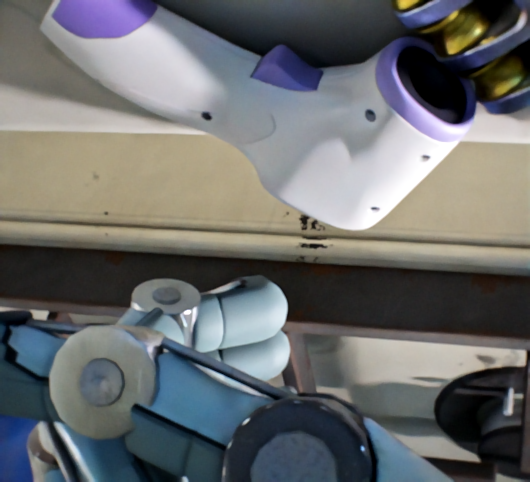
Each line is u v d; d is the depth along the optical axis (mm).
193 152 563
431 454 625
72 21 350
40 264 535
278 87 348
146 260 523
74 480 169
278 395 155
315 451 142
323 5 349
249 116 354
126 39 348
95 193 553
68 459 175
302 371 524
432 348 536
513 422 541
